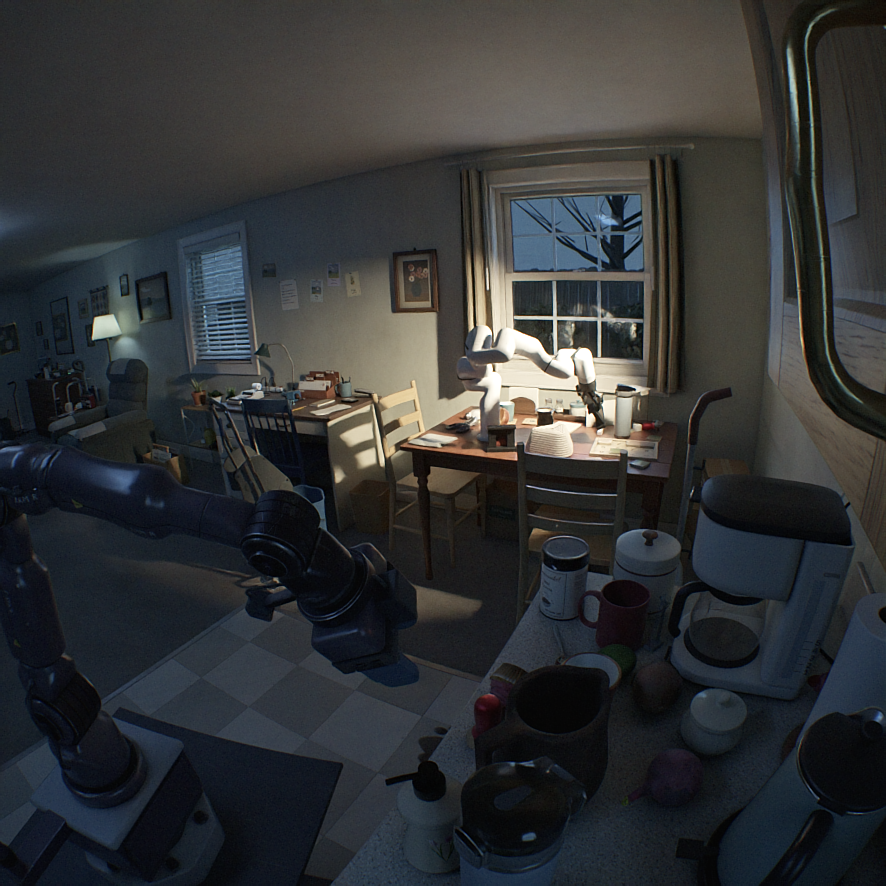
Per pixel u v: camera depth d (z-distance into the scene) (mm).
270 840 581
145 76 1127
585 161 2394
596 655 631
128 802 460
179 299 4239
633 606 793
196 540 3104
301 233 3385
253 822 611
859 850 225
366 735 1621
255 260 3660
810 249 103
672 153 2166
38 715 408
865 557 690
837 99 141
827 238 100
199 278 4185
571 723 529
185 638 2134
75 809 425
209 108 1529
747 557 563
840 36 117
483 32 1171
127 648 2019
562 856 422
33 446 355
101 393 5512
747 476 669
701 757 520
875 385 139
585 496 1746
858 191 143
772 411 1958
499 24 1118
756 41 278
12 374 6169
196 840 525
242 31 1014
